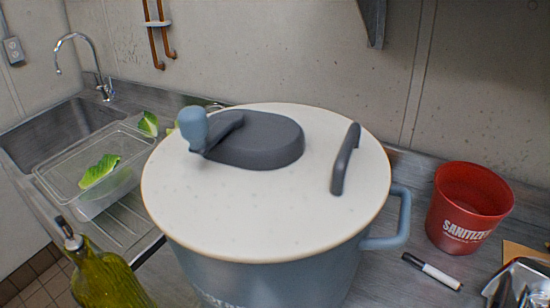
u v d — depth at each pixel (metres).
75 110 1.430
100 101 1.312
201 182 0.347
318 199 0.321
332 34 0.675
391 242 0.332
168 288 0.528
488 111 0.563
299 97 0.820
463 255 0.546
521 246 0.541
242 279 0.312
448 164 0.599
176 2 0.869
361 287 0.519
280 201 0.318
